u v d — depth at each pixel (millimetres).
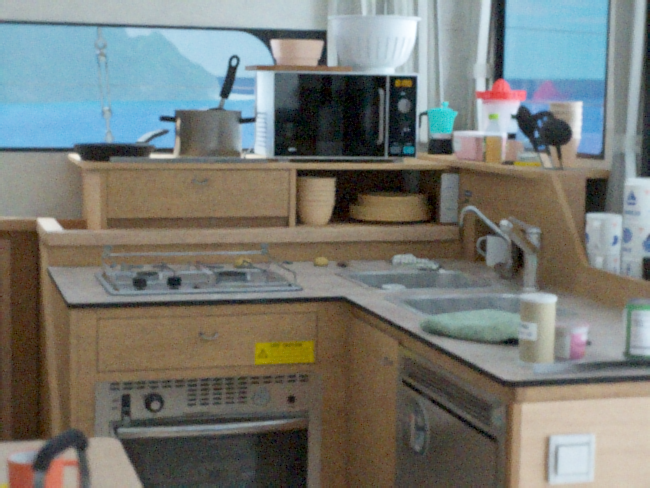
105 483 2114
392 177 4407
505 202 3652
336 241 3828
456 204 3979
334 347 3215
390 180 4406
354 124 3903
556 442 2302
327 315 3201
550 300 2373
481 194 3815
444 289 3311
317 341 3202
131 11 4162
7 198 4122
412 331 2726
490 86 4333
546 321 2376
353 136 3907
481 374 2376
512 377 2296
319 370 3211
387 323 2878
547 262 3403
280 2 4288
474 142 3885
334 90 3880
